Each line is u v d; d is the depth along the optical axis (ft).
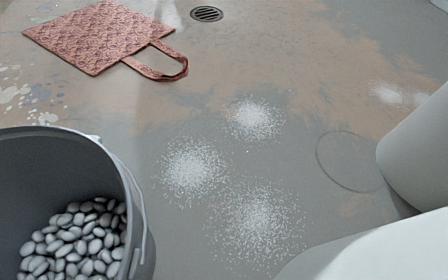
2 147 0.759
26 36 2.406
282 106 1.989
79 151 0.814
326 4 3.384
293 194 1.494
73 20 2.593
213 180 1.521
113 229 1.140
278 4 3.280
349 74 2.342
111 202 1.134
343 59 2.506
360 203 1.484
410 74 2.409
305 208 1.441
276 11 3.135
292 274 0.946
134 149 1.630
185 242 1.279
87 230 1.016
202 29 2.712
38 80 2.007
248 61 2.367
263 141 1.744
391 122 1.955
